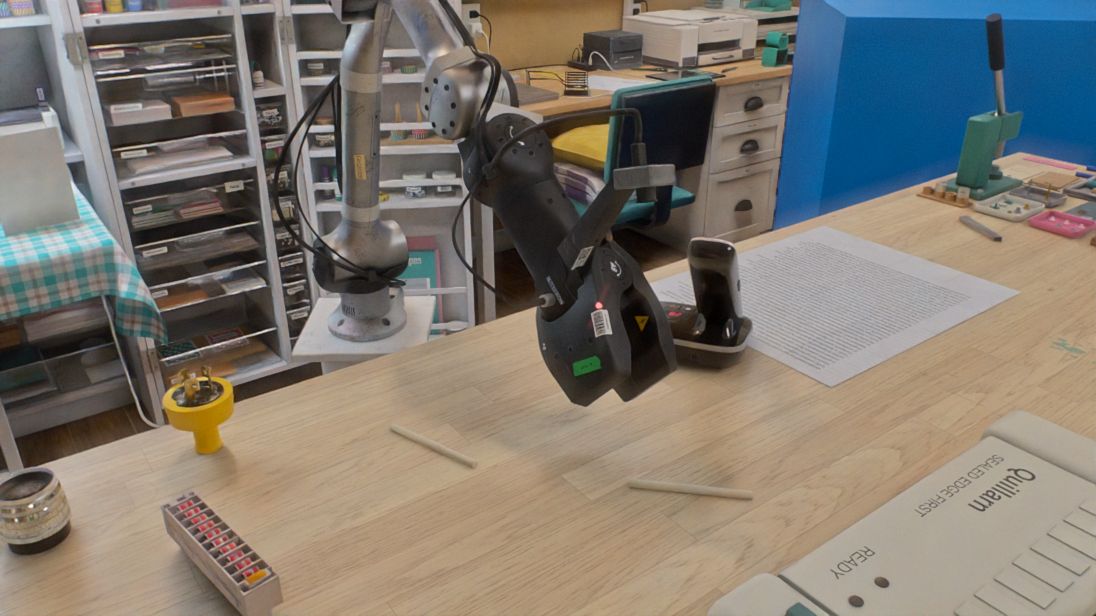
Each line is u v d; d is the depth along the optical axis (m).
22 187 1.611
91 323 2.360
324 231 2.513
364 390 0.832
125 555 0.621
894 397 0.816
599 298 0.681
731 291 0.826
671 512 0.664
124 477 0.707
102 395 2.422
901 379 0.847
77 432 2.345
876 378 0.849
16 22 1.978
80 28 1.897
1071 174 1.484
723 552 0.622
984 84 1.718
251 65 2.205
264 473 0.711
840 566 0.509
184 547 0.594
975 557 0.515
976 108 1.740
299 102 2.248
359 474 0.710
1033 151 1.759
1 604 0.578
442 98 0.771
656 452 0.736
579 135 2.724
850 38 1.719
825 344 0.913
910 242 1.189
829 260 1.127
